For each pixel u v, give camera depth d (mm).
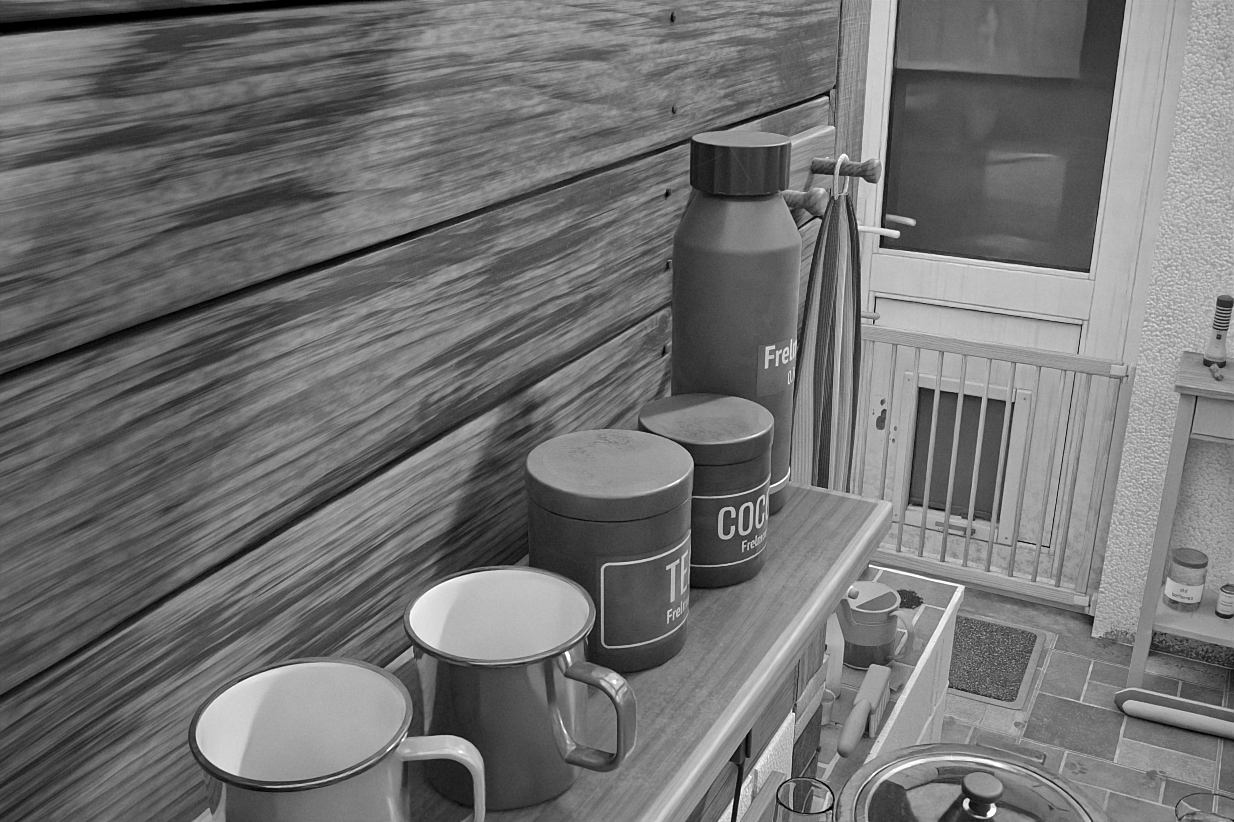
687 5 866
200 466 523
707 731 610
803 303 1215
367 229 594
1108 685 3197
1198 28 2812
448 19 622
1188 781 2827
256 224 527
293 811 450
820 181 1129
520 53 687
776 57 1035
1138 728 3019
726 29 933
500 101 677
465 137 654
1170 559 3249
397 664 665
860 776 1211
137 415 487
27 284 430
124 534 491
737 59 962
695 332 784
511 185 702
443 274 660
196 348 510
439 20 616
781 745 1423
